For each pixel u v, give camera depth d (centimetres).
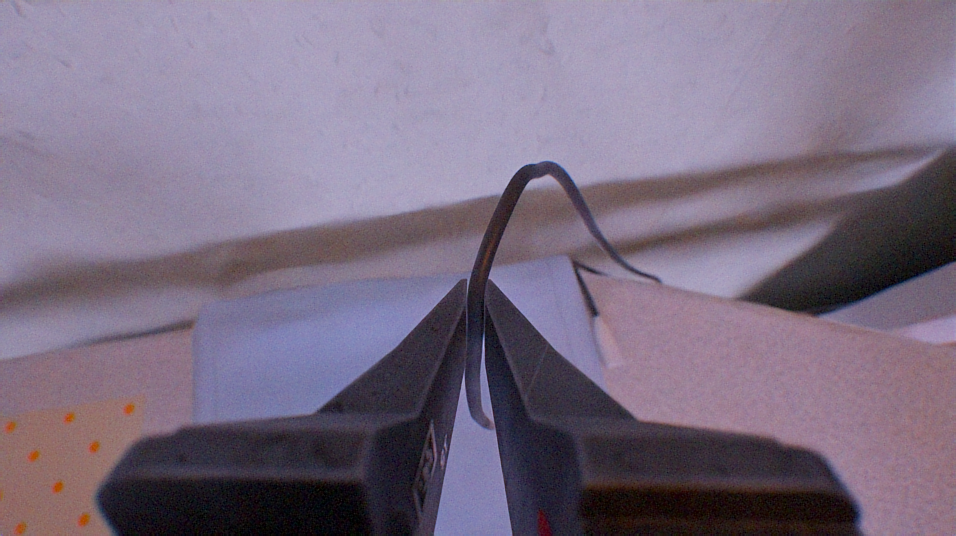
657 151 36.8
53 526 33.7
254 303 38.1
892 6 25.9
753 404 31.4
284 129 28.9
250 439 5.0
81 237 37.6
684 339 33.3
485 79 27.1
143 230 37.8
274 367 35.7
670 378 32.5
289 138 29.7
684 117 33.0
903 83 32.6
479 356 12.5
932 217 59.9
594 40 25.4
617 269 63.1
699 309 33.9
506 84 27.7
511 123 31.2
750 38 26.8
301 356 35.7
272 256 45.5
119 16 20.7
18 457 35.7
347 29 22.8
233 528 5.1
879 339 31.9
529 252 53.2
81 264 41.9
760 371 32.0
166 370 36.8
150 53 22.6
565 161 36.4
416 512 7.7
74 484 34.5
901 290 49.8
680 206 46.9
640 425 6.1
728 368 32.3
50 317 52.8
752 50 27.7
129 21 21.0
